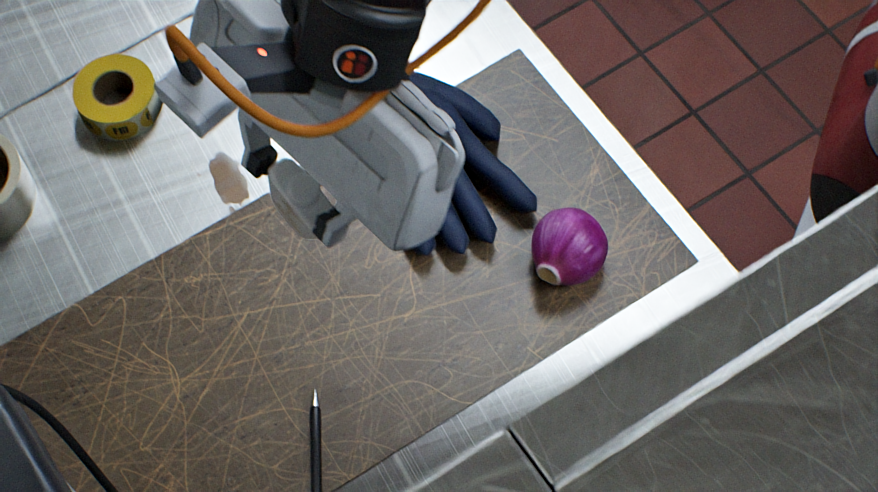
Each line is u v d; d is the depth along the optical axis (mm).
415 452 1157
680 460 465
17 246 1245
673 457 465
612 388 476
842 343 480
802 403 472
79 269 1234
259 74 687
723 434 468
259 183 1263
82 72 1280
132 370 1191
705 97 2370
